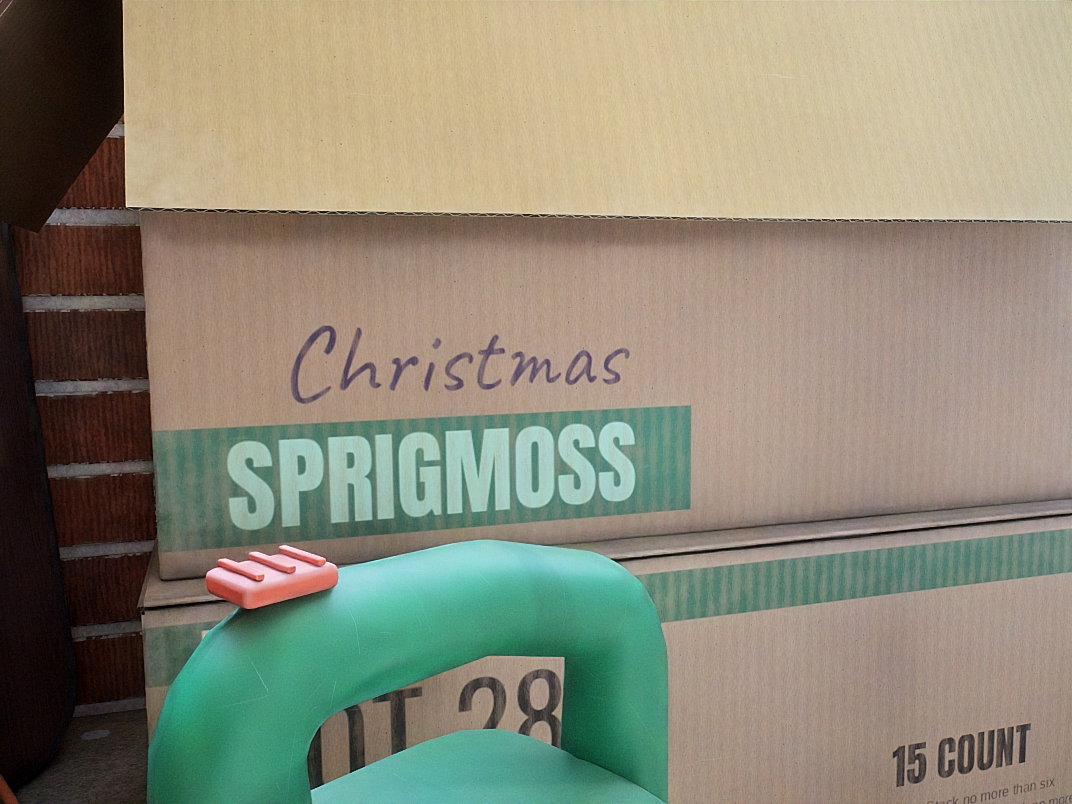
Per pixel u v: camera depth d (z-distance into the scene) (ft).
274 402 1.478
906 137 1.564
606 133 1.407
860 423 1.787
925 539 1.793
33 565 2.410
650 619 0.891
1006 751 1.903
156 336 1.418
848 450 1.786
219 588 0.635
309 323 1.482
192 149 1.228
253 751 0.603
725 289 1.678
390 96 1.327
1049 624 1.905
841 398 1.770
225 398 1.456
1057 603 1.906
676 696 1.663
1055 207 1.605
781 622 1.714
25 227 2.212
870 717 1.795
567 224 1.586
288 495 1.498
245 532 1.484
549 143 1.375
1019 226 1.847
